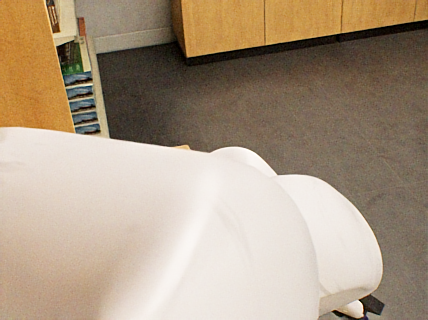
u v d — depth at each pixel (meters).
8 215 0.152
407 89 2.965
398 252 2.030
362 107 2.850
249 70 3.263
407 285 1.905
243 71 3.258
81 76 2.379
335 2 3.296
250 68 3.282
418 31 3.539
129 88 3.183
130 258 0.130
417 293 1.875
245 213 0.142
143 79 3.261
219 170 0.153
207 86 3.140
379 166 2.446
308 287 0.159
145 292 0.114
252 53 3.398
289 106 2.906
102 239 0.139
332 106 2.877
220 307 0.120
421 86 2.981
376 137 2.626
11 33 1.028
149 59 3.472
